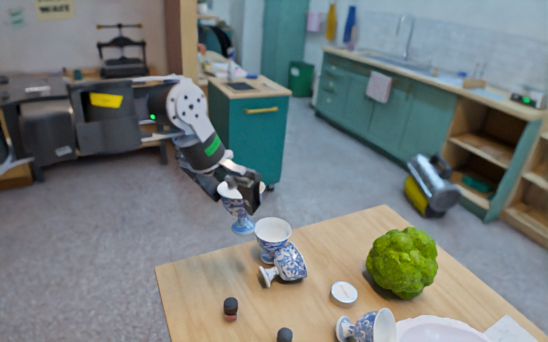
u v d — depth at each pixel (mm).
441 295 619
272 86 2193
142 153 2909
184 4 2024
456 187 2122
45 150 288
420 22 3095
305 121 4016
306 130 3737
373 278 633
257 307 572
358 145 3451
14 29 2176
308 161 3015
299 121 3999
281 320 551
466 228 2237
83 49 2488
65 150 305
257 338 517
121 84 318
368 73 3193
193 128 378
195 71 2276
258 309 568
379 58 3478
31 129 264
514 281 1776
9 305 1381
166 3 2499
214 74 2552
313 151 3225
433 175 2260
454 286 641
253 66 5624
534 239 2147
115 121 317
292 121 3980
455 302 603
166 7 2522
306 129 3767
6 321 1303
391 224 823
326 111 3942
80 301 1471
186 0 2017
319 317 562
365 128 3357
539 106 2000
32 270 1596
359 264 687
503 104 1998
